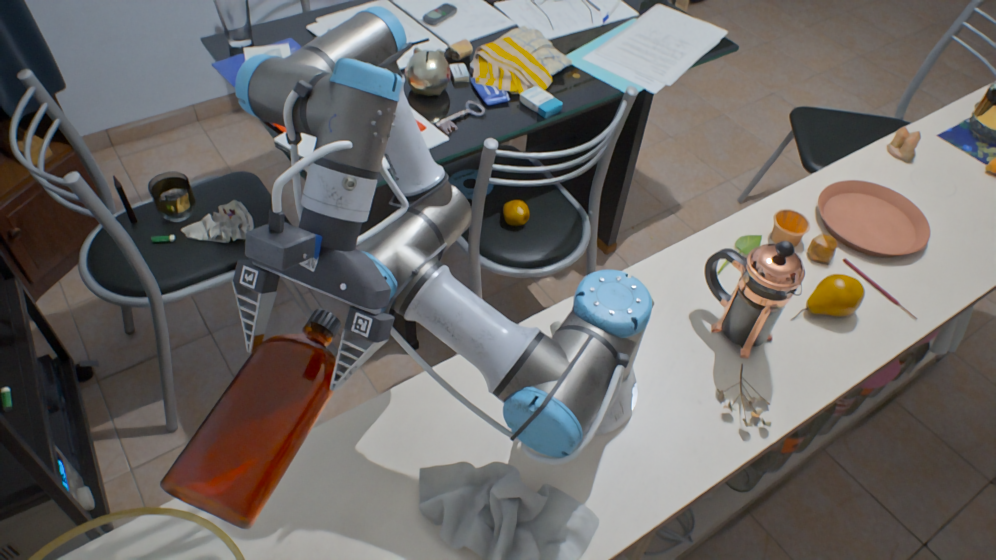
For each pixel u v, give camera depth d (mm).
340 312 2158
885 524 1812
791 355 1039
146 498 1739
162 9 2402
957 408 2064
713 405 973
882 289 1131
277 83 660
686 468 907
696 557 1725
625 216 2526
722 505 1717
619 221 2303
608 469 899
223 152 2623
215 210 1764
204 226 1723
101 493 1634
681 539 1584
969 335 2254
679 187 2651
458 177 1903
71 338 2036
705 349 1036
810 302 1076
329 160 636
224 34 1796
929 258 1194
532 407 738
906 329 1086
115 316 2097
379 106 633
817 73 3249
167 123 2667
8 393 1419
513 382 751
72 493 1514
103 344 2029
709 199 2616
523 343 758
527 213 1756
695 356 1026
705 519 1691
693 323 1068
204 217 1733
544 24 1911
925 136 1430
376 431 914
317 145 644
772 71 3237
